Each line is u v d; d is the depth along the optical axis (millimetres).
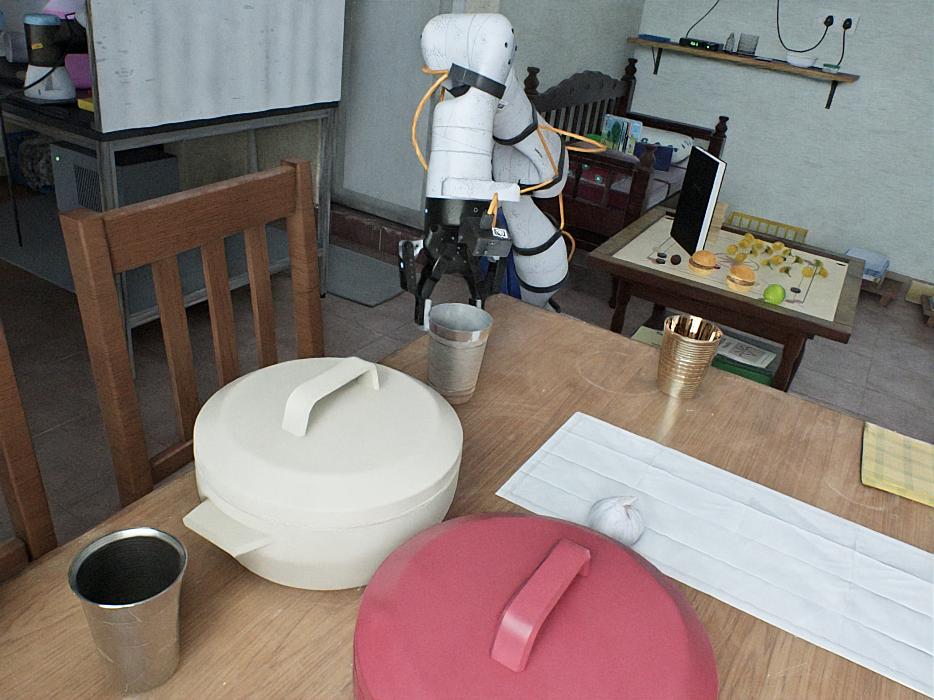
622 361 1047
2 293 2597
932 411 2657
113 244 868
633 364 1043
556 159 1069
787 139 3813
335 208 3490
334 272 3101
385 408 647
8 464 797
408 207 3324
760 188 3966
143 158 2617
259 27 2132
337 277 3058
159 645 493
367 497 562
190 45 1956
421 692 425
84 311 870
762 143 3883
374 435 610
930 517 803
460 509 725
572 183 3096
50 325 2440
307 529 556
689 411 946
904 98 3483
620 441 864
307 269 1194
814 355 2962
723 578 680
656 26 3953
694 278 2159
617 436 873
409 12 2986
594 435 868
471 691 426
